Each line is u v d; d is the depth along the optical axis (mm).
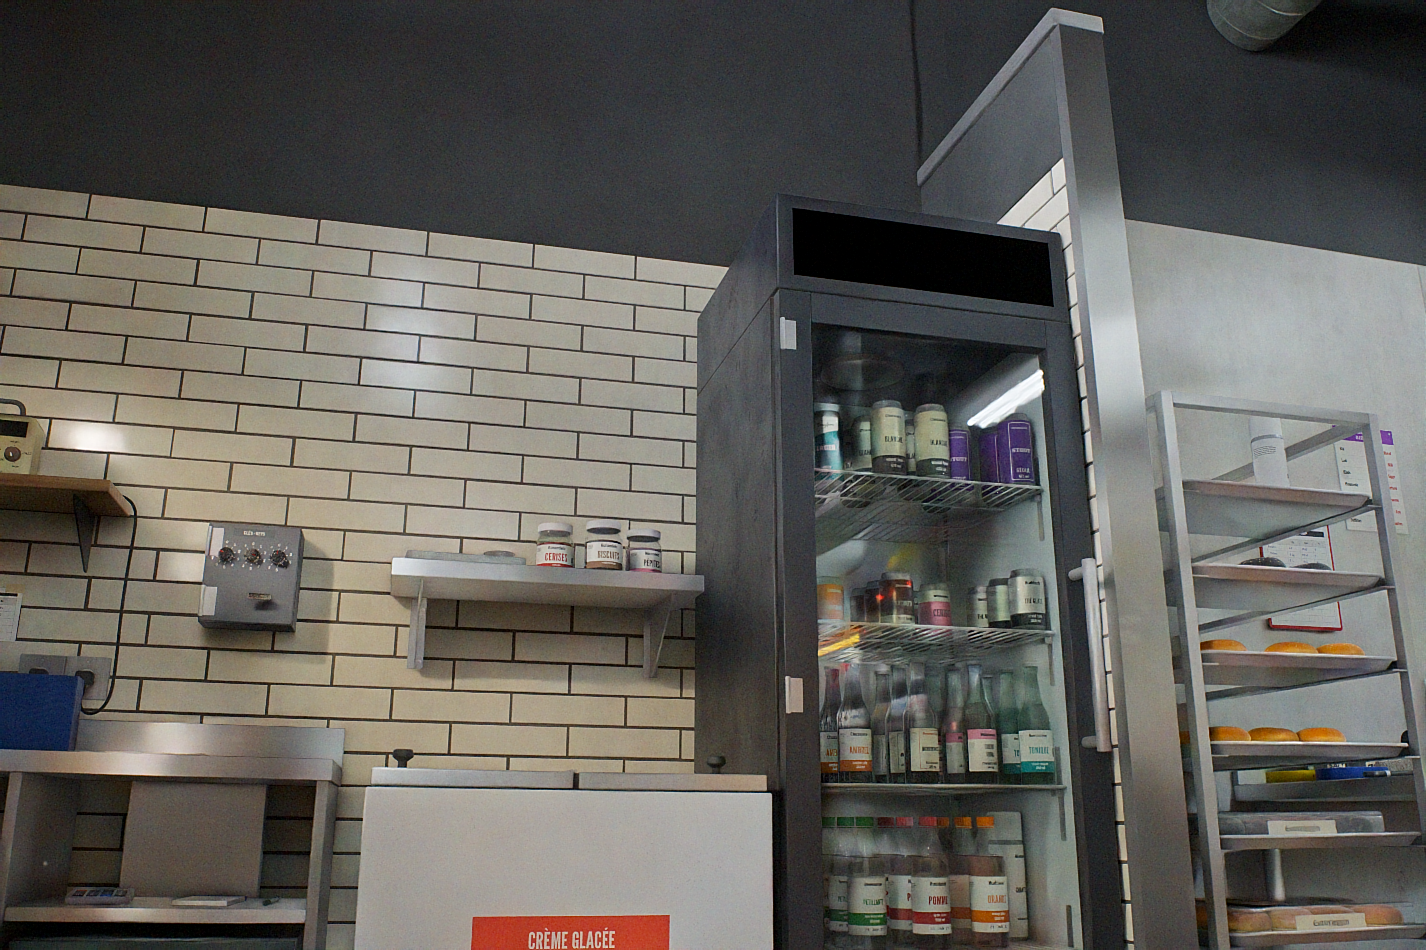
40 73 2606
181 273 2562
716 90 3034
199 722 2325
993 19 3334
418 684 2449
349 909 2298
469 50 2890
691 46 3053
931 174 3042
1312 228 3418
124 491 2409
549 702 2505
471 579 2297
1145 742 2043
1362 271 3422
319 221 2677
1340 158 3528
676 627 2618
